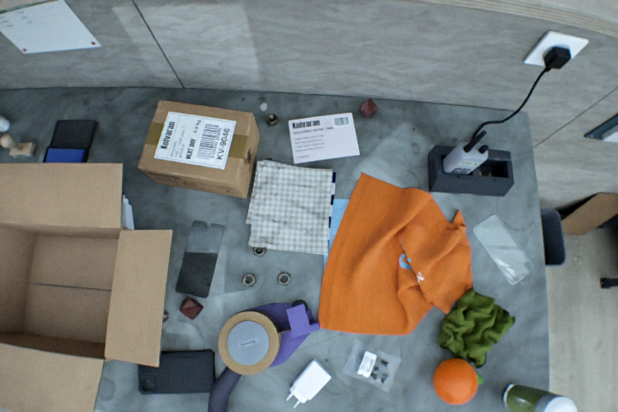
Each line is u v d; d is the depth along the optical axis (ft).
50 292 2.126
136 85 2.545
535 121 2.662
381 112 2.510
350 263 2.196
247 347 1.904
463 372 1.827
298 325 1.936
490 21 1.720
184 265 2.204
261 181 2.321
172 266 2.203
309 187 2.324
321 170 2.318
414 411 1.991
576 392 4.644
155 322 1.588
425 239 2.239
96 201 1.769
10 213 1.767
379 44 1.991
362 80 2.351
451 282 2.157
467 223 2.299
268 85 2.481
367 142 2.446
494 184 2.208
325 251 2.191
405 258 2.186
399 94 2.483
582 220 4.838
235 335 1.923
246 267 2.208
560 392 4.652
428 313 2.144
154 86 2.554
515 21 1.693
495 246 2.260
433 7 1.679
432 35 1.877
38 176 1.768
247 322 1.945
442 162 2.241
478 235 2.278
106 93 2.537
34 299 2.110
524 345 2.091
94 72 2.376
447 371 1.858
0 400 1.438
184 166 2.038
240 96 2.532
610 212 4.568
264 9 1.779
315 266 2.214
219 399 1.860
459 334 2.034
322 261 2.223
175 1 1.731
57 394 1.495
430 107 2.526
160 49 2.128
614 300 5.008
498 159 2.235
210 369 2.012
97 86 2.561
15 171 1.767
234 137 2.089
